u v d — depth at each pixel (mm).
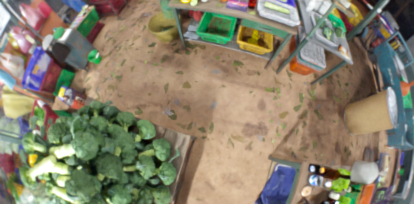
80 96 1551
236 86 1694
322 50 1386
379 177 944
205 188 1365
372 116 974
